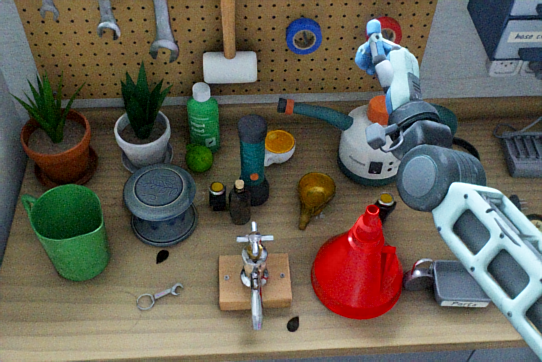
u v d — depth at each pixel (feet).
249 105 4.234
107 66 3.860
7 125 3.997
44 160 3.682
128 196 3.535
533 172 4.052
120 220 3.809
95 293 3.489
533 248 2.136
